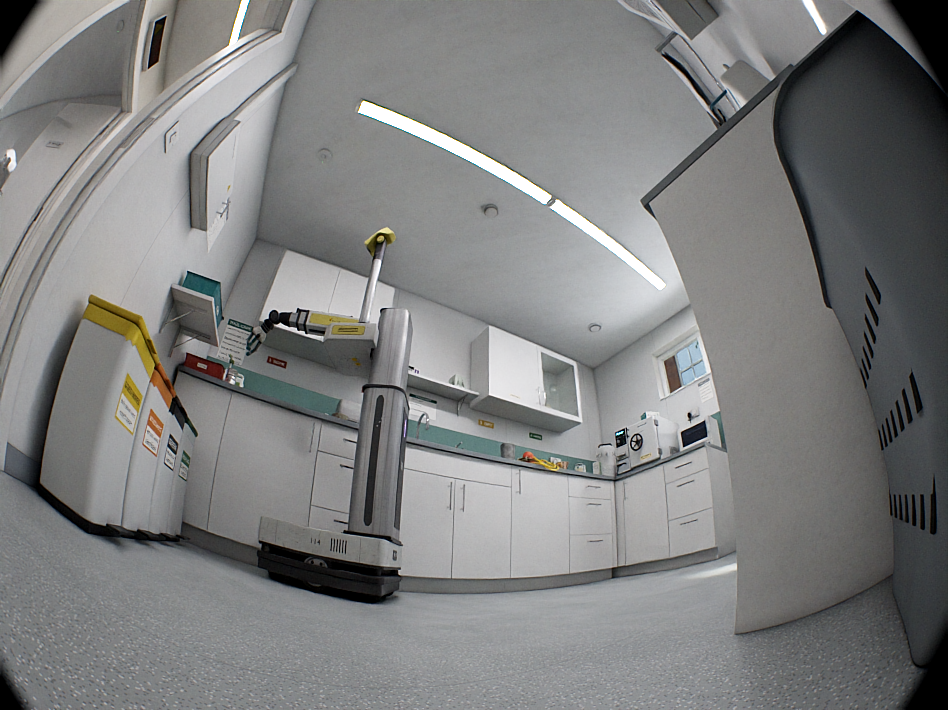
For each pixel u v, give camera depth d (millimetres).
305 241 2908
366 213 2689
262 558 1164
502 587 2179
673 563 2260
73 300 466
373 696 283
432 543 2022
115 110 928
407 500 2060
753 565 340
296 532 1227
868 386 180
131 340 600
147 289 993
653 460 2783
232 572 969
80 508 360
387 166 2325
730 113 1373
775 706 81
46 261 289
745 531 378
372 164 2303
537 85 1757
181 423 1156
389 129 2066
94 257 532
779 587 279
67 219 343
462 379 3217
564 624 801
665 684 246
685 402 3172
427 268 3223
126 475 619
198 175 1045
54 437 353
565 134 2042
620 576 2684
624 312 3584
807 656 114
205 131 979
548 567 2346
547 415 3416
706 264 568
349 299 2742
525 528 2389
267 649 344
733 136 497
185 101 681
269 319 1822
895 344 79
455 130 2084
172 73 1221
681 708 172
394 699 285
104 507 458
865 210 77
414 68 1686
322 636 516
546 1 1243
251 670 249
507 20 1388
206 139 1001
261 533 1208
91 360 495
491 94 1843
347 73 1671
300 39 1381
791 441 347
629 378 3970
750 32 347
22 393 240
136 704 59
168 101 610
